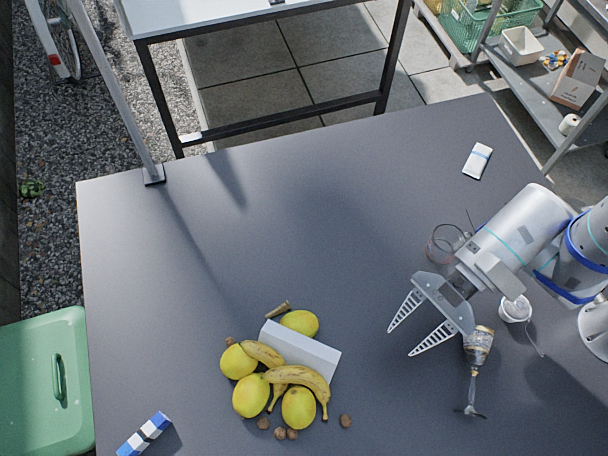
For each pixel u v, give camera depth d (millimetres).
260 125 2203
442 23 2758
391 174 1312
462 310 814
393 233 1219
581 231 716
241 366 970
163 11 1639
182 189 1271
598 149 2450
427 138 1381
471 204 1269
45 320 1363
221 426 979
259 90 2602
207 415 989
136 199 1252
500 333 1092
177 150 2161
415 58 2761
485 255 774
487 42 2517
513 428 989
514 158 1352
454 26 2644
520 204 786
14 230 2097
